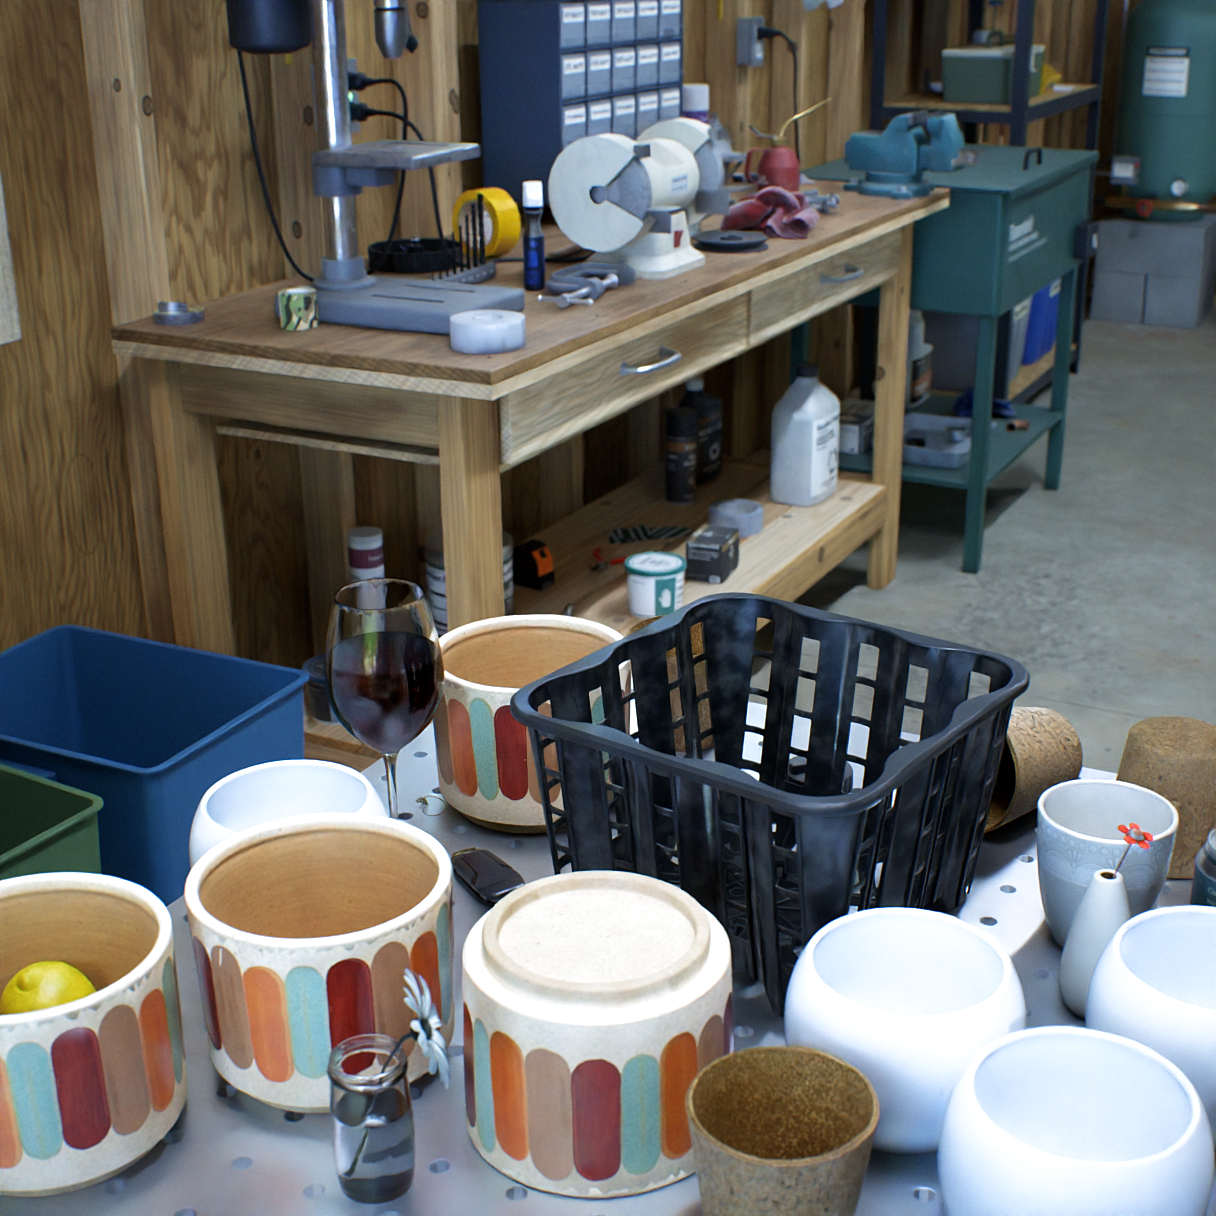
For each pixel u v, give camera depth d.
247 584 2.910
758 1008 1.140
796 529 3.521
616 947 0.989
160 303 2.400
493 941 0.979
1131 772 1.297
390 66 3.020
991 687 1.236
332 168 2.379
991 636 3.627
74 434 2.496
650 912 1.024
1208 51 6.123
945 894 1.238
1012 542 4.184
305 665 2.675
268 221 2.800
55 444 2.466
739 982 1.168
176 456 2.459
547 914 1.023
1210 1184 0.861
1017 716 1.351
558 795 1.341
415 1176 0.986
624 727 1.273
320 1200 0.967
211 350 2.320
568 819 1.171
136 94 2.367
